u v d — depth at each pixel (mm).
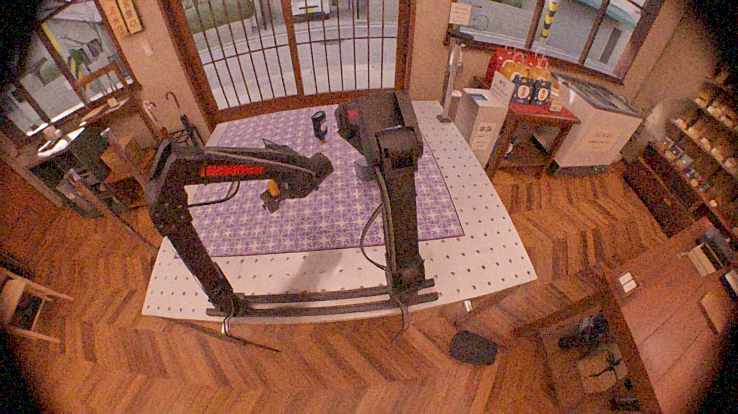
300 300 564
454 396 935
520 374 962
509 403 872
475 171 879
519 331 1065
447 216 746
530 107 1344
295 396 943
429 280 596
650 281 502
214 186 838
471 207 769
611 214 1628
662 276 504
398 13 1281
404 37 1381
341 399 946
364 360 1077
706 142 994
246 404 886
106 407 679
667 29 1042
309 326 1186
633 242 1419
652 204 1569
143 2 787
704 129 1031
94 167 1226
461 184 834
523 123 1382
